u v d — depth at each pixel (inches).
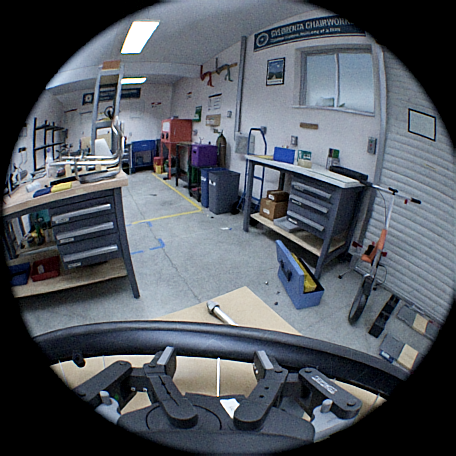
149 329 7.93
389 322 48.56
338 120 72.51
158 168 205.26
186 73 145.85
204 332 8.28
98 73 45.26
